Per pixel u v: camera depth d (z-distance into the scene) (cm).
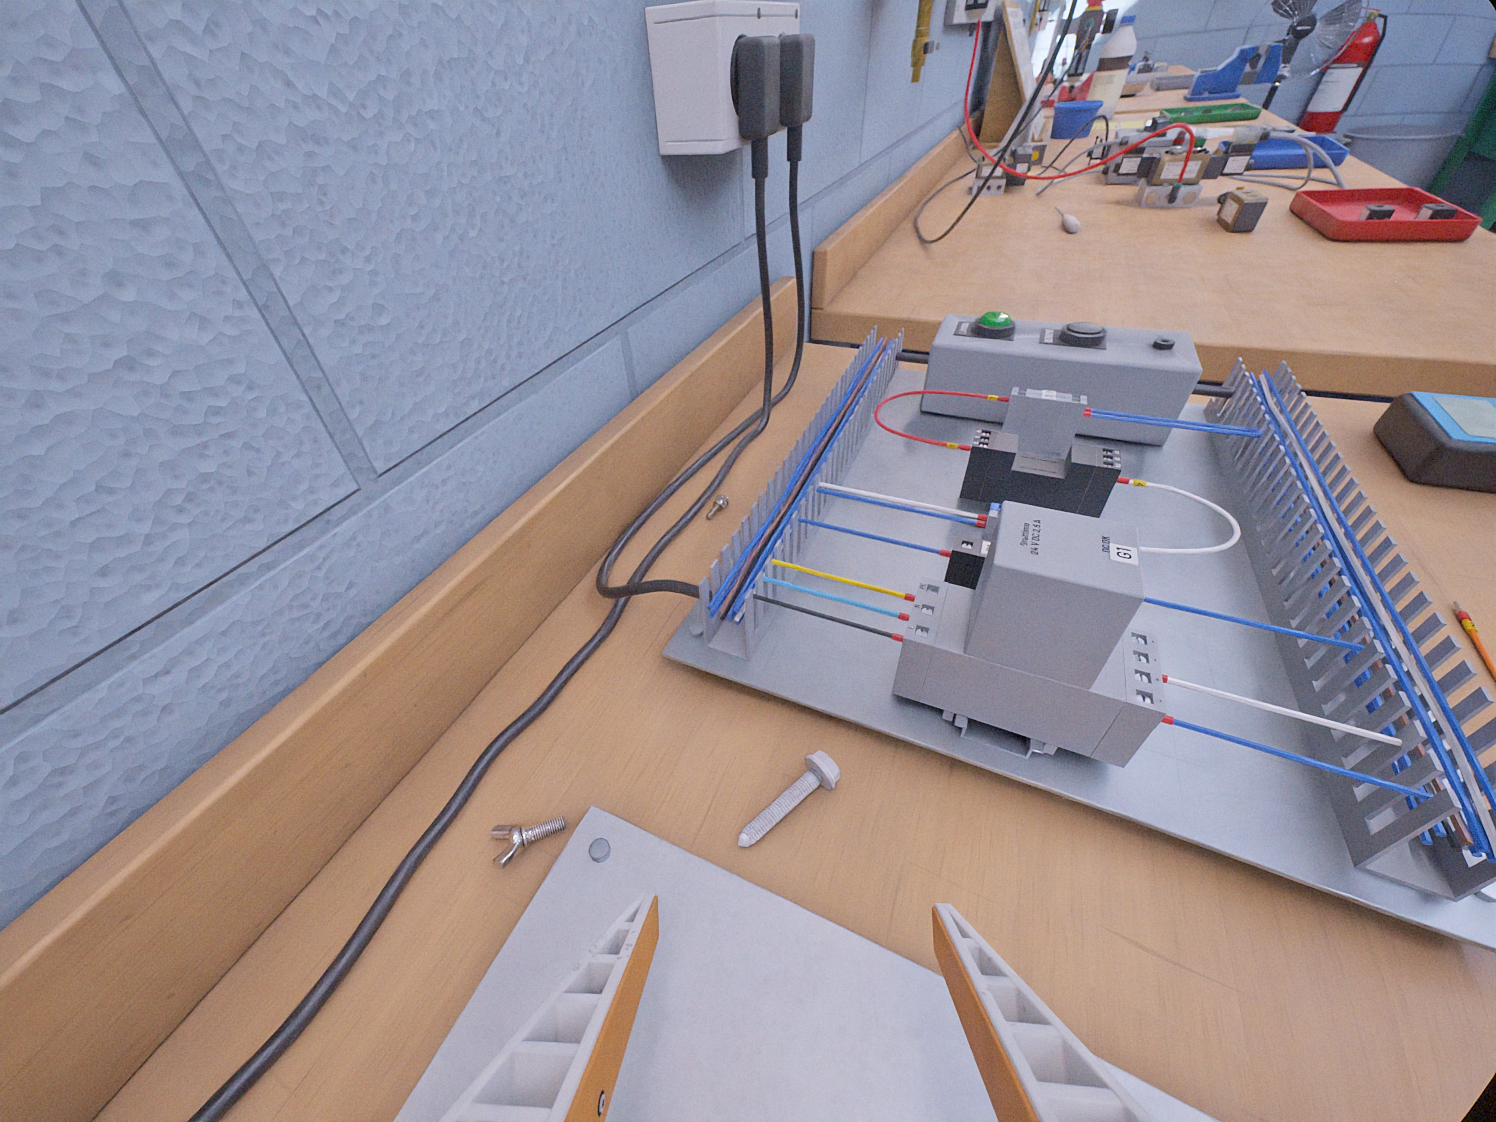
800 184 60.5
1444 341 53.8
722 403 50.6
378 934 22.6
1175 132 111.8
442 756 28.3
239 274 18.8
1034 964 20.4
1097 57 337.7
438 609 26.9
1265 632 28.5
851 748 27.1
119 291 16.5
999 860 23.0
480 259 26.9
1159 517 35.5
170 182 16.9
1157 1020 19.2
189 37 16.7
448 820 25.3
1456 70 290.2
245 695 21.9
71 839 18.5
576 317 33.8
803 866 23.4
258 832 21.6
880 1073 17.7
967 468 35.7
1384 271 67.9
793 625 30.9
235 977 21.9
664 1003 19.3
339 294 21.6
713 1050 18.3
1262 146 123.8
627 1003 13.5
